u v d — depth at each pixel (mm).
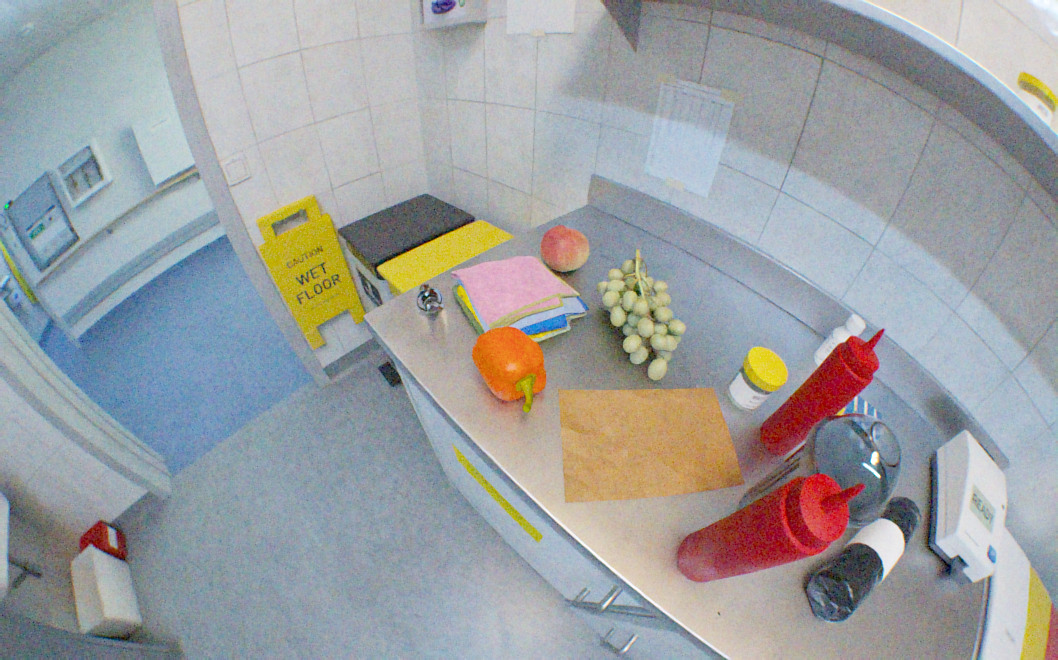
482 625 831
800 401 284
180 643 540
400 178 1177
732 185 499
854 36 157
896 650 112
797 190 409
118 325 1744
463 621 838
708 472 323
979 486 147
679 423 368
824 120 309
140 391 1325
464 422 372
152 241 1887
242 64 542
